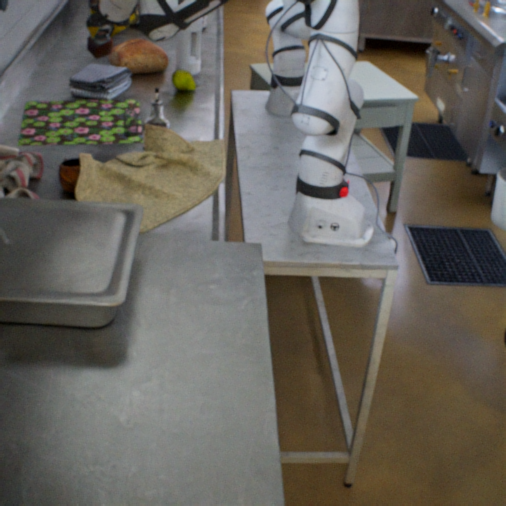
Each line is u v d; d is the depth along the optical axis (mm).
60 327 1210
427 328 3084
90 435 1013
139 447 1002
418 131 4961
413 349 2958
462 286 3374
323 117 1781
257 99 2875
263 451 1013
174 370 1143
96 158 2095
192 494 939
